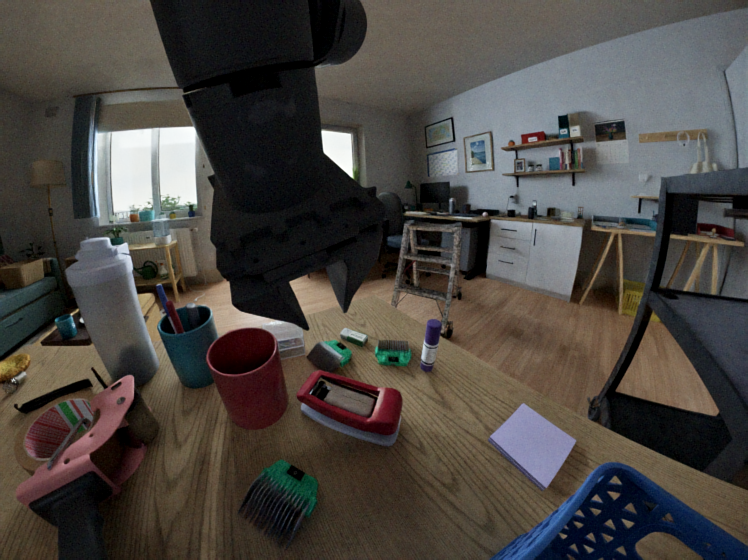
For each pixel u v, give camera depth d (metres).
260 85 0.059
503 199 2.049
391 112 3.210
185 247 1.964
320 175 0.092
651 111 0.538
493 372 0.195
